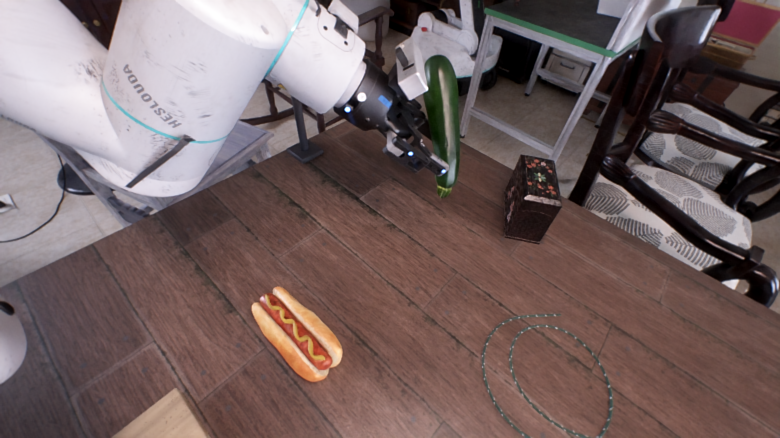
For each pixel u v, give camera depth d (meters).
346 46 0.343
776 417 0.459
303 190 0.682
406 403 0.433
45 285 0.501
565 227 0.671
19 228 1.377
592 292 0.572
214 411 0.410
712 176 1.273
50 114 0.247
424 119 0.492
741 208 1.118
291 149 0.749
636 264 0.622
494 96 2.499
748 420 0.453
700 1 1.185
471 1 2.010
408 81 0.352
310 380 0.414
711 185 1.288
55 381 0.418
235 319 0.489
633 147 1.193
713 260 0.937
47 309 0.477
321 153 0.762
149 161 0.285
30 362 0.430
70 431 0.385
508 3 1.634
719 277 0.760
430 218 0.658
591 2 1.776
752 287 0.725
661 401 0.461
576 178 1.908
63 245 1.340
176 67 0.231
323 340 0.434
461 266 0.586
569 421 0.435
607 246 0.646
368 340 0.485
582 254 0.627
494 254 0.610
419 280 0.560
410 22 3.100
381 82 0.383
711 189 1.293
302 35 0.317
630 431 0.432
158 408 0.393
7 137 1.748
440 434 0.413
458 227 0.648
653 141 1.400
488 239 0.633
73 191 1.515
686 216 0.791
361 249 0.593
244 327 0.483
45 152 1.695
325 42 0.329
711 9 0.926
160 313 0.486
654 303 0.567
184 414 0.391
